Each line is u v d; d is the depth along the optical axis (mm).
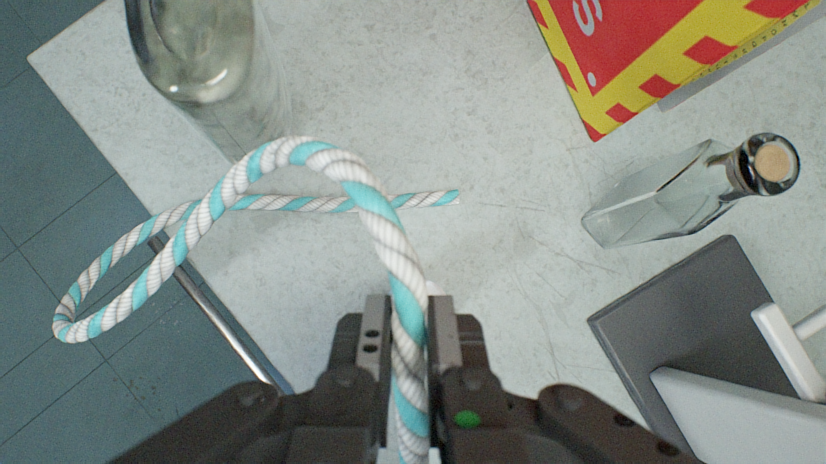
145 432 1207
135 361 1220
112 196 1253
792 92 406
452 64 392
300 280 371
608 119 357
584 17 336
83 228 1242
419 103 388
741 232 393
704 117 399
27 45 1274
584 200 388
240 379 1230
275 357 365
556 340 377
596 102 363
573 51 364
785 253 393
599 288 382
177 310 1236
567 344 377
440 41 393
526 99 393
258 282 369
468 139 387
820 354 387
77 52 377
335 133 382
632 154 393
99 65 377
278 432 115
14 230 1232
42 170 1249
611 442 105
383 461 362
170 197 371
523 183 386
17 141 1252
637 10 288
